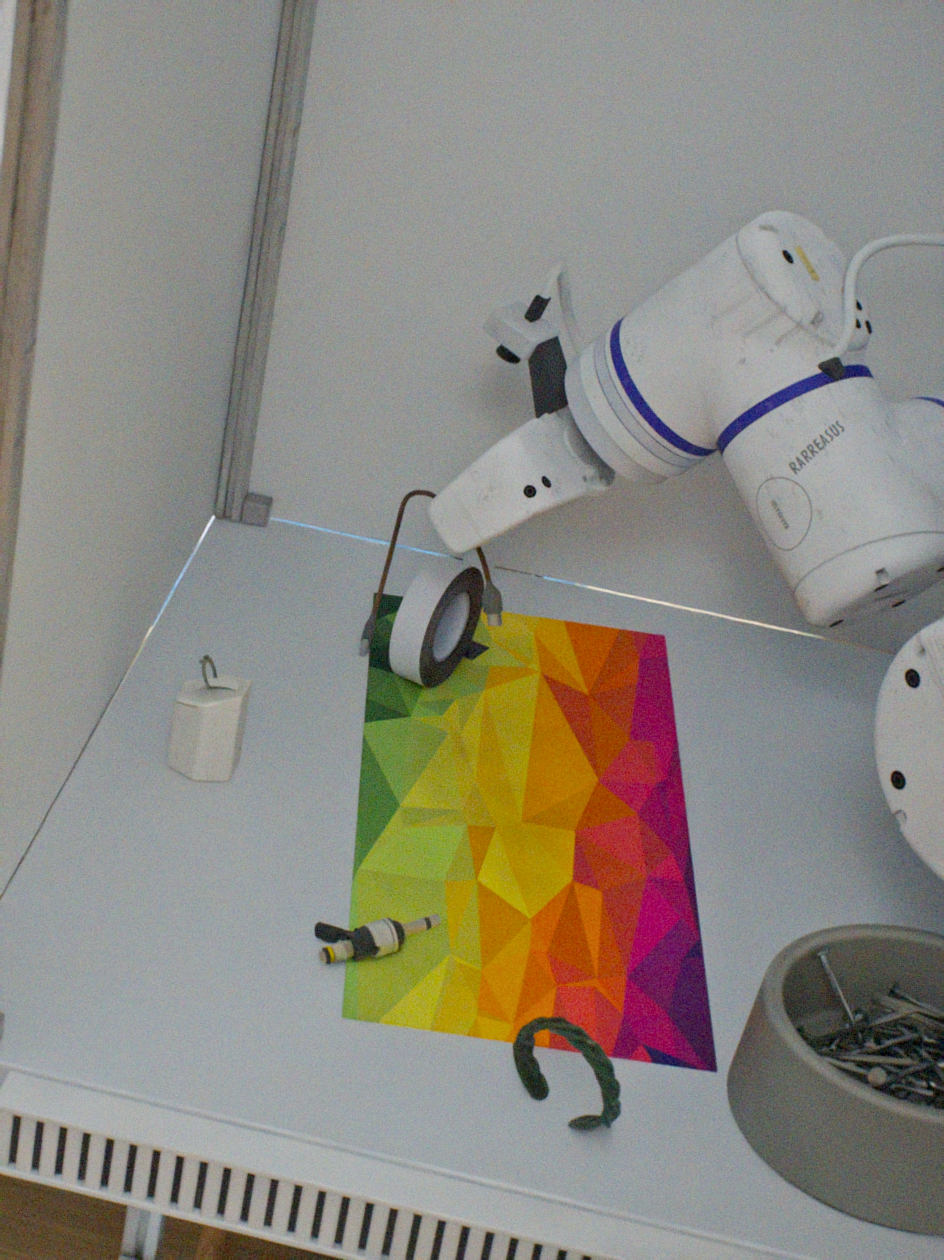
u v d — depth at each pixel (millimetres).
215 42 1684
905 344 1924
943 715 1482
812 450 1603
